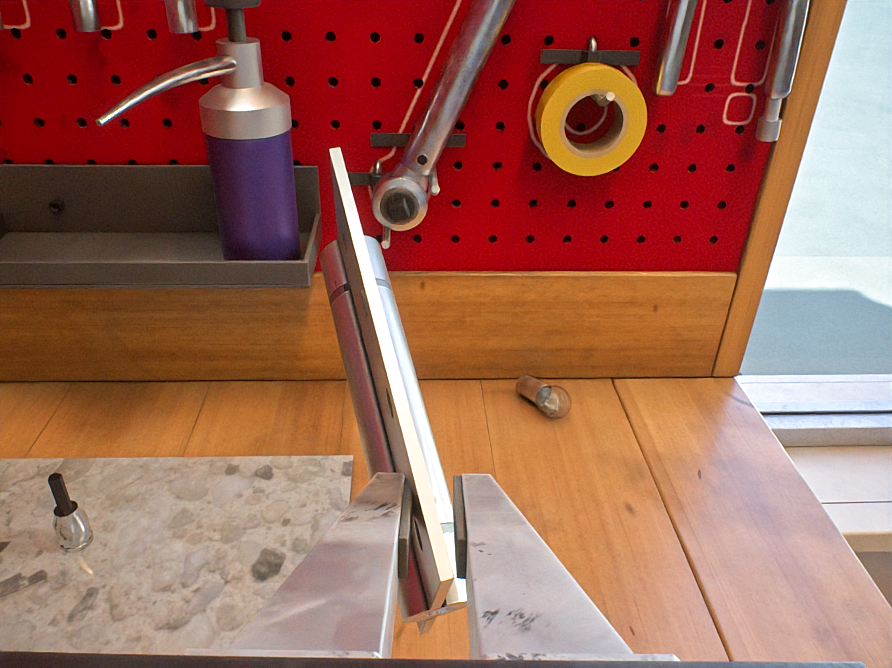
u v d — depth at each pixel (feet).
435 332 1.678
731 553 1.309
